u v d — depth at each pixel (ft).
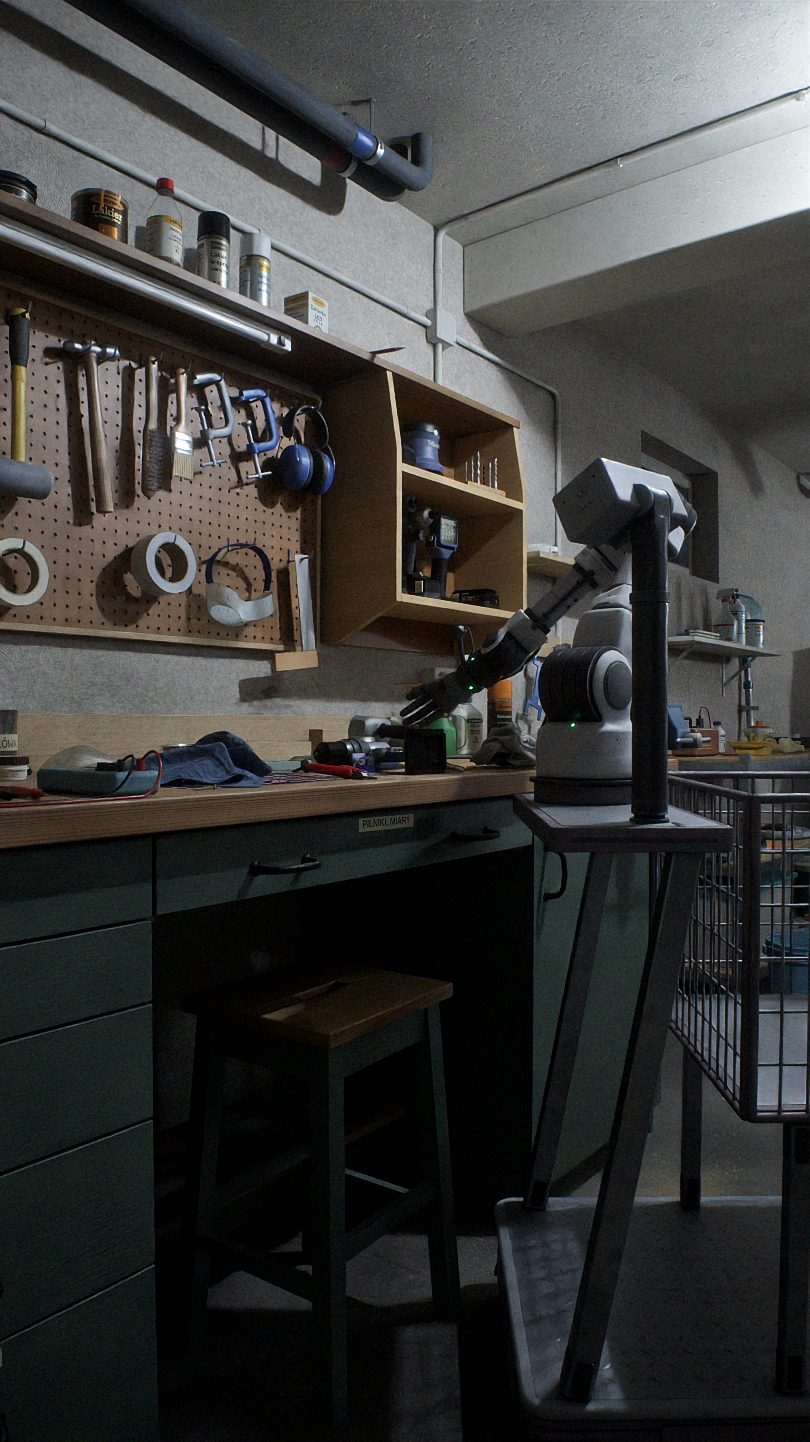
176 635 6.194
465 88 6.571
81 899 3.455
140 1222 3.635
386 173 6.867
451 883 6.300
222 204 6.588
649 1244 4.891
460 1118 6.236
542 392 9.989
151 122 6.109
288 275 7.095
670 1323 4.216
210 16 5.843
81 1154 3.439
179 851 3.804
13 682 5.393
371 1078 6.718
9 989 3.231
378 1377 4.582
